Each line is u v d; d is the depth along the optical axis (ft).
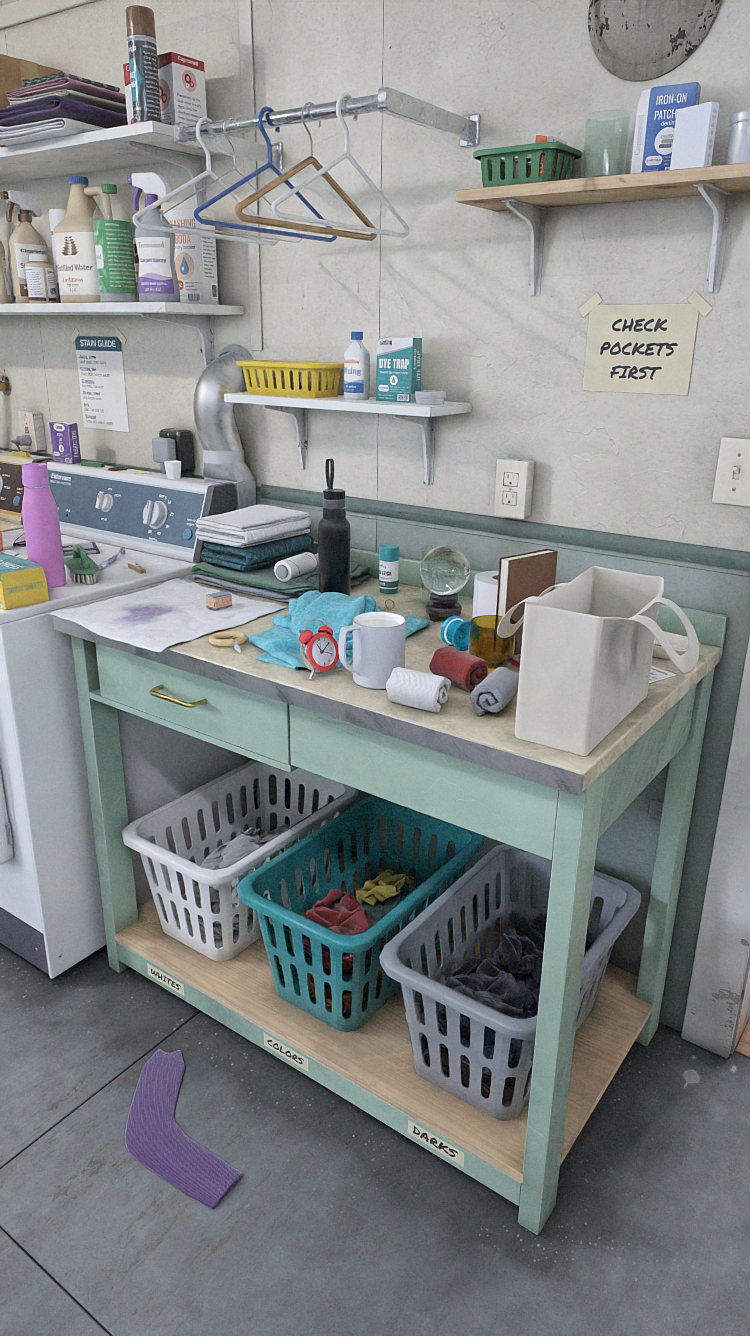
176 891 6.411
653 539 5.496
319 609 5.397
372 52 5.697
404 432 6.356
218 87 6.467
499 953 5.746
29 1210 5.051
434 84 5.516
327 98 5.975
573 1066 5.600
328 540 5.814
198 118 6.277
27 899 6.563
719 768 5.672
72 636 5.981
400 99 4.827
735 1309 4.590
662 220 4.967
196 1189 5.166
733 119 4.356
